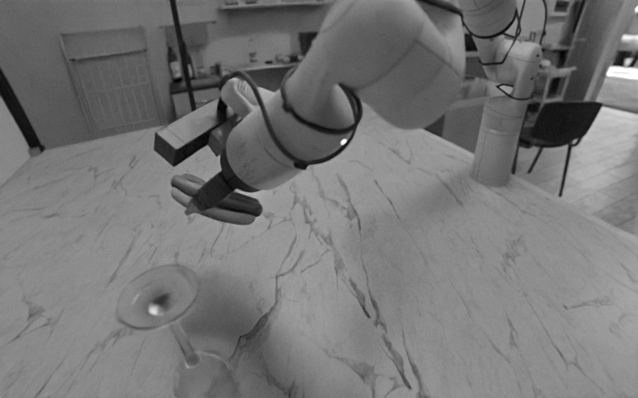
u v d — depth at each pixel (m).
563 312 0.415
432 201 0.684
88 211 0.691
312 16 2.431
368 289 0.480
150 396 0.339
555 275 0.477
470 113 1.523
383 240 0.578
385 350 0.389
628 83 6.142
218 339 0.409
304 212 0.664
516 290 0.457
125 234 0.613
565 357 0.358
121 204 0.713
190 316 0.441
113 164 0.916
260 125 0.259
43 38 1.800
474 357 0.370
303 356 0.386
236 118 0.349
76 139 2.148
